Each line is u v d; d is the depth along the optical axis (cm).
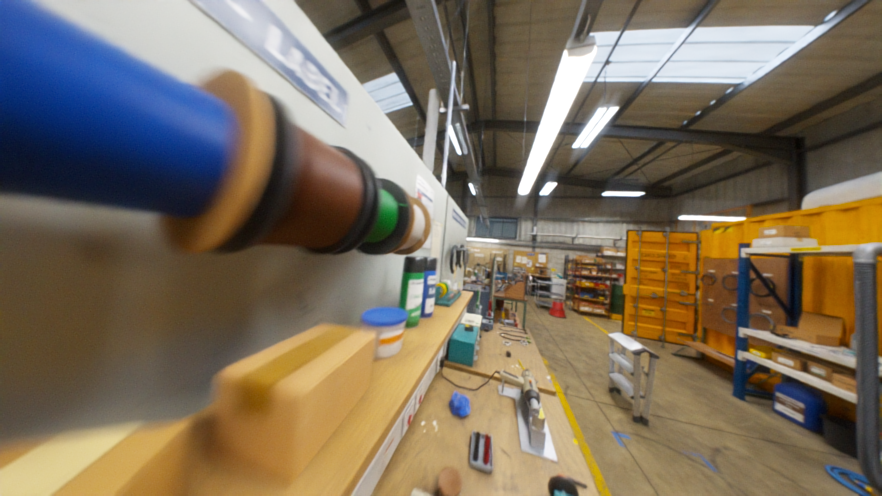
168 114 9.7
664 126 473.1
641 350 182.0
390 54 396.3
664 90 388.9
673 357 321.3
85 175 8.4
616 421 178.9
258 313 26.5
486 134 694.5
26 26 6.4
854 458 143.4
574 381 237.7
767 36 267.4
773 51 281.2
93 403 15.0
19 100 6.4
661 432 168.5
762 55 290.3
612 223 775.2
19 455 9.7
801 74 295.0
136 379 17.1
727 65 318.1
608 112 312.2
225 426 16.7
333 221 19.6
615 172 731.7
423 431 68.2
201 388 21.4
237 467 16.3
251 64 23.6
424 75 457.0
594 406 197.0
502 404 84.1
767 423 182.2
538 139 110.6
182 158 10.5
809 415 174.6
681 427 174.9
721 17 263.5
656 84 383.0
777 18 245.3
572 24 321.5
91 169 8.4
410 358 36.2
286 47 26.9
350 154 23.2
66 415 13.9
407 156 64.8
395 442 57.7
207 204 12.5
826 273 196.8
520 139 680.9
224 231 12.1
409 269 50.4
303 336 25.1
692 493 120.3
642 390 227.8
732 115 396.6
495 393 90.6
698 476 131.2
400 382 29.5
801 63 280.5
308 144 16.4
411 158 67.7
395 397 26.4
